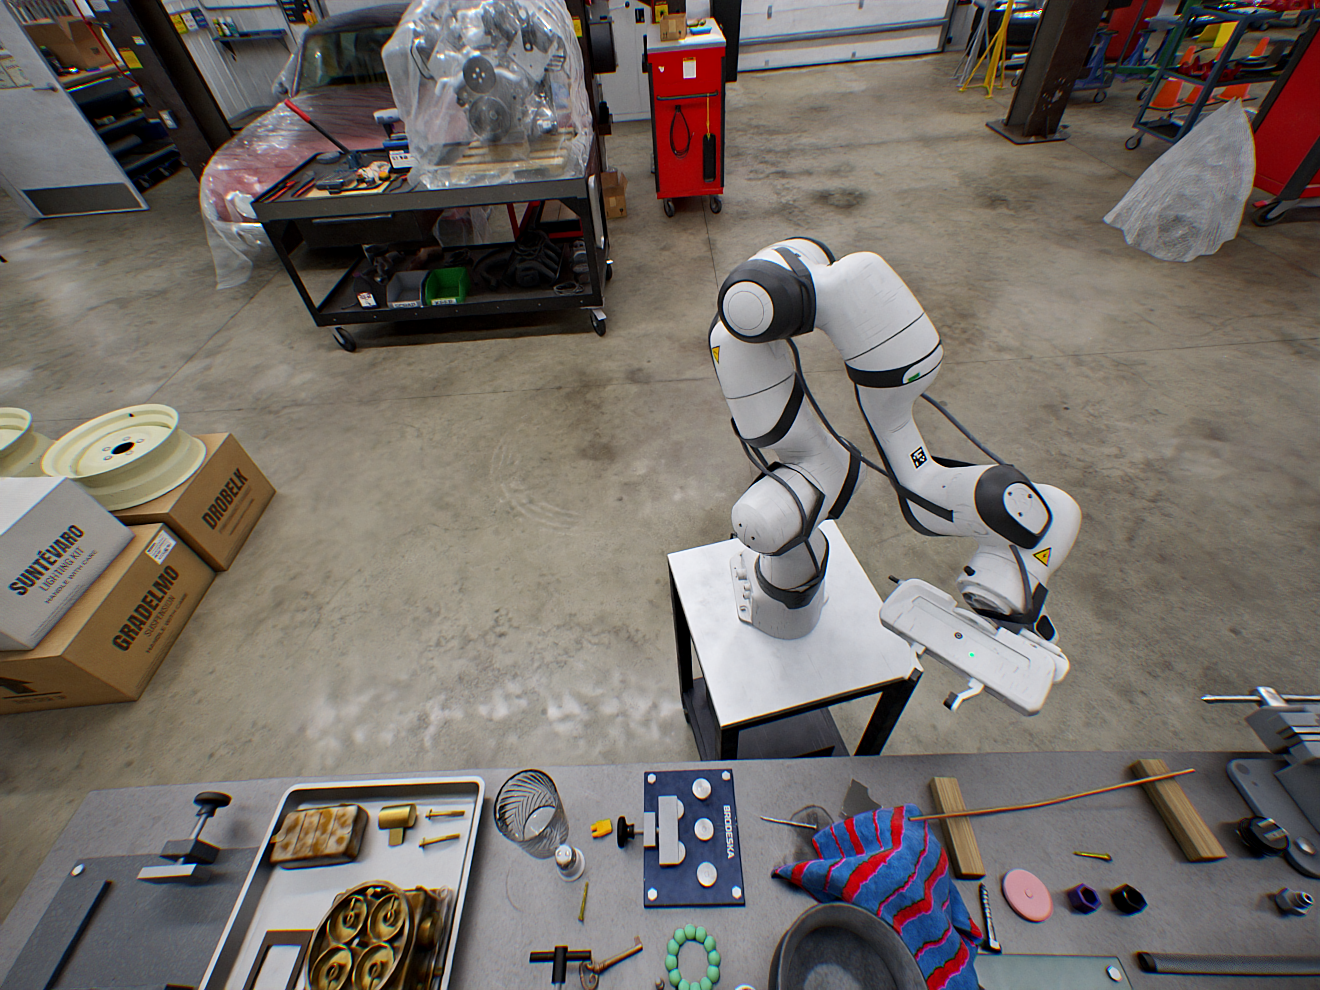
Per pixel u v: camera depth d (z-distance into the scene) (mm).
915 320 699
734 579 1207
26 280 4670
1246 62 4444
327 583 2311
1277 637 1894
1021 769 838
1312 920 712
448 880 790
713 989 696
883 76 7526
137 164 6076
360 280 3299
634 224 4663
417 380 3292
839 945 699
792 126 6272
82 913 785
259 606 2256
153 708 1991
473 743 1822
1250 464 2414
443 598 2220
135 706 2002
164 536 2156
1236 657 1855
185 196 5981
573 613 2132
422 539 2440
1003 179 4775
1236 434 2539
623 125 6788
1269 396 2695
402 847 822
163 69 4680
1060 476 2436
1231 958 680
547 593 2203
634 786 857
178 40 4853
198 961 748
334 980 668
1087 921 720
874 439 835
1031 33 6909
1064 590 2056
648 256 4221
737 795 839
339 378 3367
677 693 1890
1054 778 828
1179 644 1894
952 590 2087
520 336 3551
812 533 913
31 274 4751
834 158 5446
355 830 817
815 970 694
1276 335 3014
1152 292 3392
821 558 992
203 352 3693
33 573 1810
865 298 687
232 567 2407
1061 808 802
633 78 6619
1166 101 5633
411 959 678
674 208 4634
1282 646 1873
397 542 2438
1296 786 778
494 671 1991
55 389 3491
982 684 704
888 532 2292
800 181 5084
